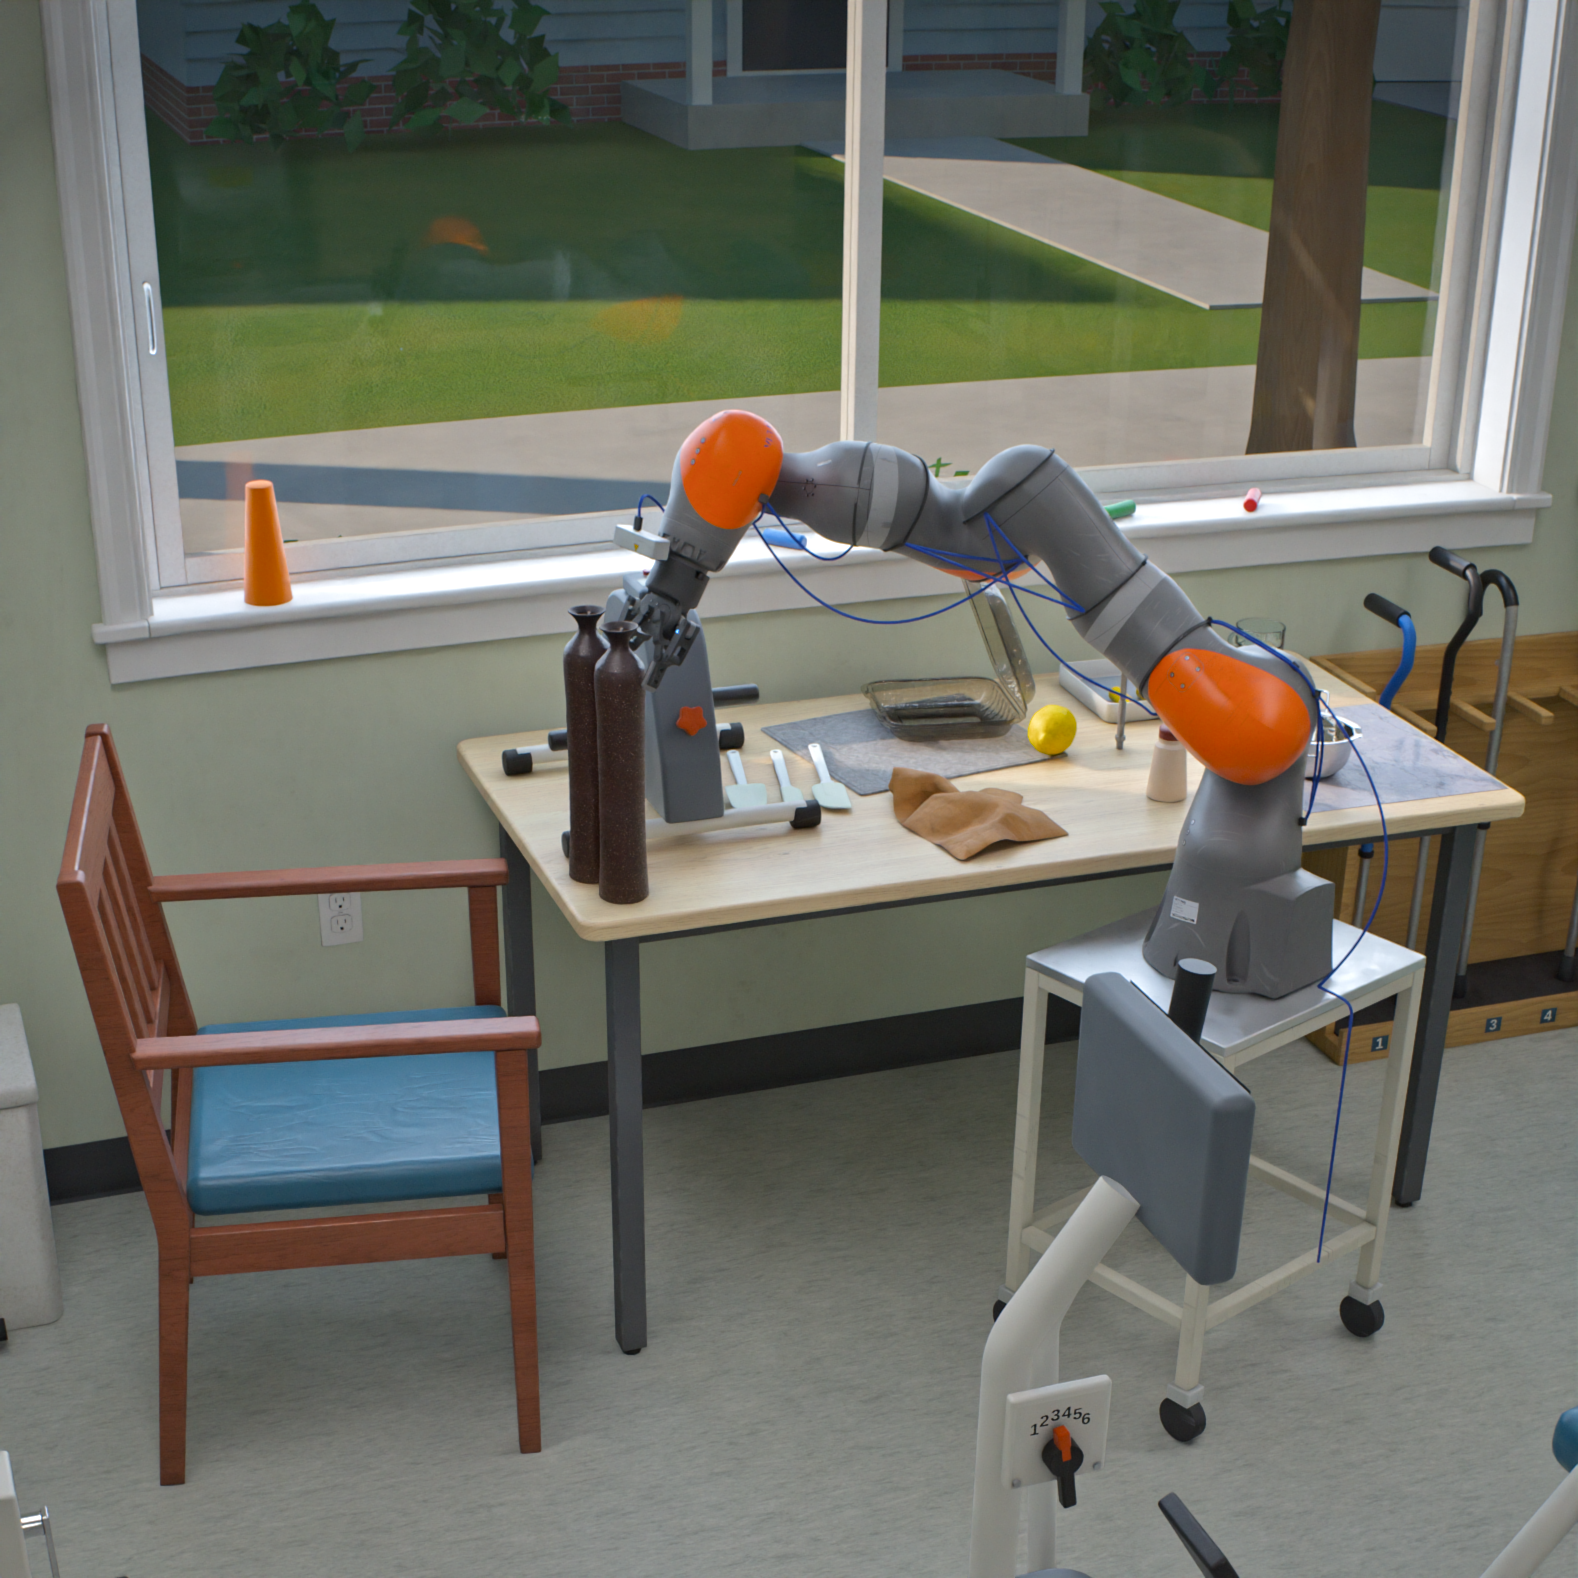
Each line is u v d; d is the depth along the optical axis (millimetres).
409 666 3988
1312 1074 4658
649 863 3595
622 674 3304
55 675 3806
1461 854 3915
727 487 3244
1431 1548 3472
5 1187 3779
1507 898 4931
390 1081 3628
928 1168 4354
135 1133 3287
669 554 3299
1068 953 3590
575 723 3416
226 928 4104
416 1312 3964
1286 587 4444
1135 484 4397
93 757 3467
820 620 4183
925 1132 4461
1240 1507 3552
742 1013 4509
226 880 3696
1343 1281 4055
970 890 3662
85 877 3125
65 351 3575
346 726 4003
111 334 3574
